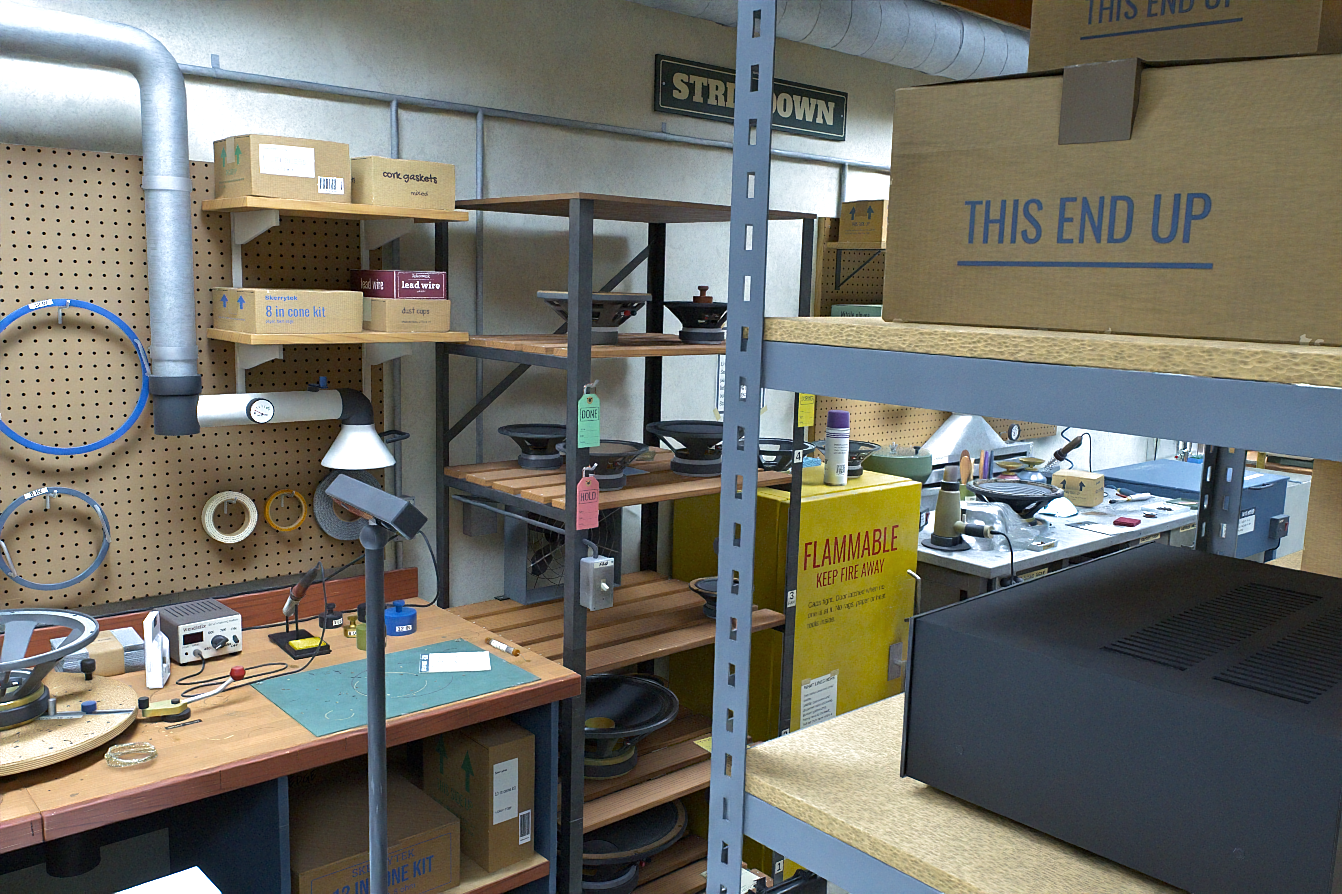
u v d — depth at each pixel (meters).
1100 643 0.789
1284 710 0.671
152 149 2.065
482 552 2.875
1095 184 0.708
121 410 2.232
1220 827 0.682
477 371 2.769
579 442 2.232
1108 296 0.709
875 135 3.670
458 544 2.824
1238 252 0.651
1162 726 0.704
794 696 3.022
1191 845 0.696
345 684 2.119
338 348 2.516
